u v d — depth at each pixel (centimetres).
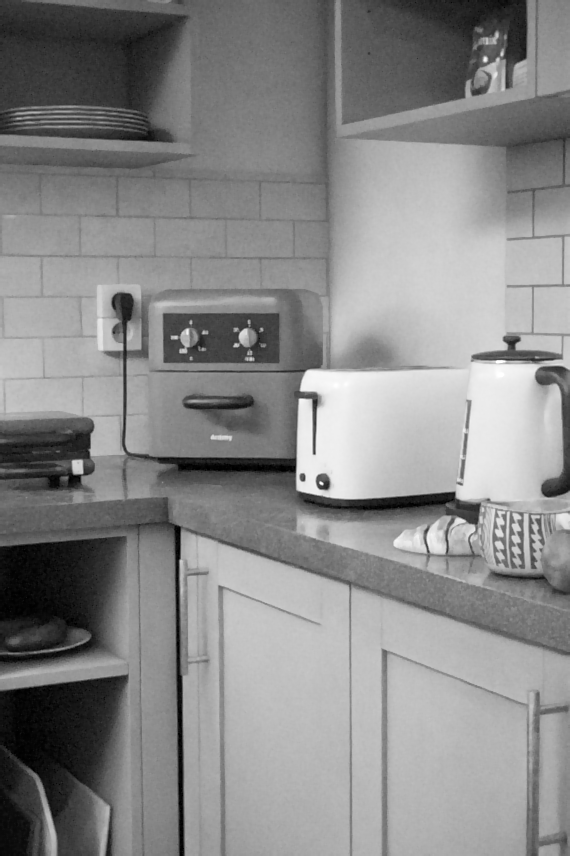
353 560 173.7
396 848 173.3
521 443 186.2
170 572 225.6
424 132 224.0
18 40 268.0
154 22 258.5
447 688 162.3
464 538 168.0
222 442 250.9
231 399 243.0
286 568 193.4
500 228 249.7
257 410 249.4
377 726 174.4
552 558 145.7
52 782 254.3
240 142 291.8
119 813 230.0
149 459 274.4
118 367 282.4
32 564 263.4
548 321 238.0
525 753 150.1
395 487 207.1
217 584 212.7
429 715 165.7
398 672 171.2
